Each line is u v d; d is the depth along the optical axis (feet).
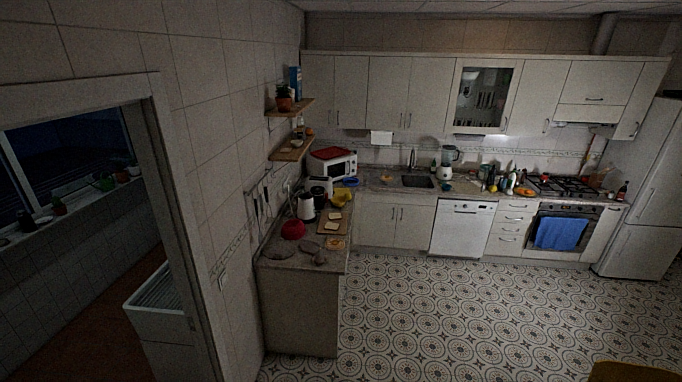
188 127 3.819
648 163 8.819
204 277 4.374
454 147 10.315
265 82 6.484
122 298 9.246
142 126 3.218
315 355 7.573
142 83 2.966
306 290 6.615
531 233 10.123
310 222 7.903
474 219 10.172
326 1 7.585
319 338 7.272
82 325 8.328
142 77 2.961
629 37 9.038
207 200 4.389
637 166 9.171
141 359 7.451
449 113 9.530
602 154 10.624
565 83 8.810
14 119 1.915
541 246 10.044
